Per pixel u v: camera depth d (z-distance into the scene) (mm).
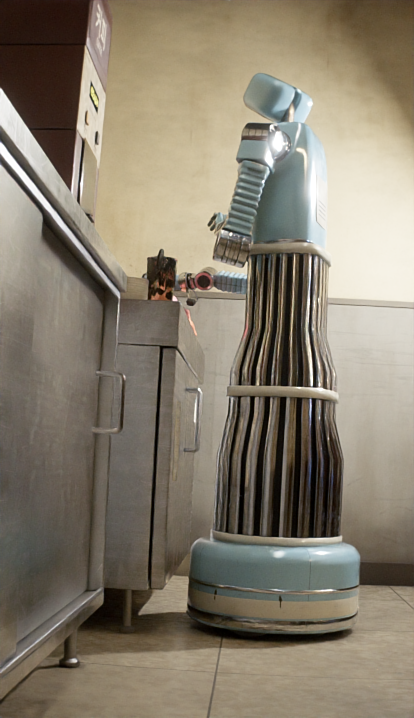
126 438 2321
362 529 3531
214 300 3641
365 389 3584
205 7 3771
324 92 3713
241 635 2332
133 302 2355
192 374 2962
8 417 1178
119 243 3682
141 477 2310
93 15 1834
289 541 2373
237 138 3707
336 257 3643
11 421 1193
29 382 1282
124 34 3772
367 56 3722
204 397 3605
